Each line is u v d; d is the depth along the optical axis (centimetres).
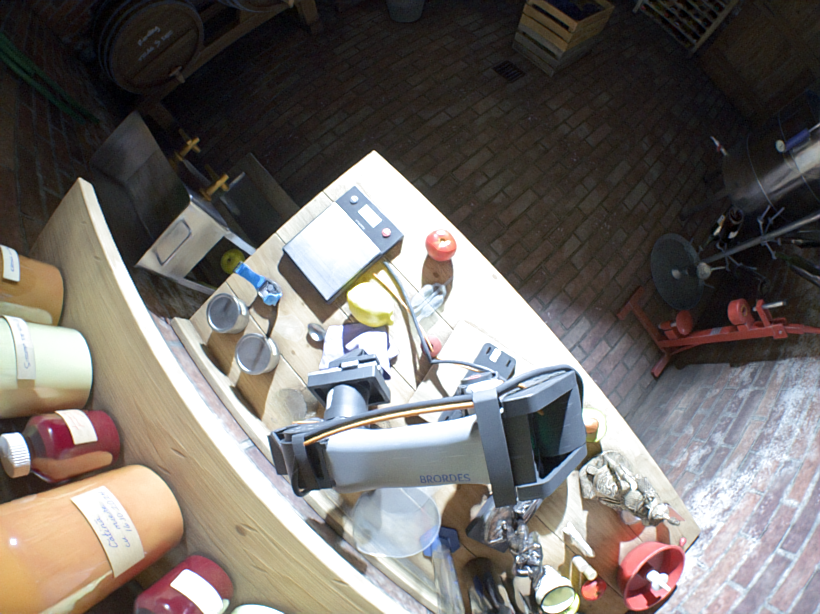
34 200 37.7
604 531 67.5
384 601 21.7
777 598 28.6
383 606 21.0
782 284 103.9
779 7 76.6
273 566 21.0
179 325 67.2
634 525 67.5
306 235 73.1
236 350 66.6
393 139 171.4
